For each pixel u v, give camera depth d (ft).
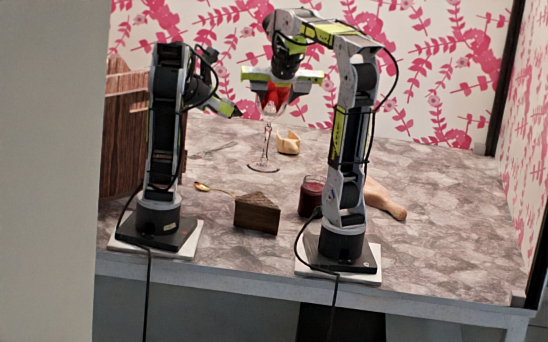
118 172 8.494
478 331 11.995
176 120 7.511
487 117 10.333
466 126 10.385
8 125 1.055
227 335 10.283
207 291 10.935
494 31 9.940
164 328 10.249
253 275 7.879
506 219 9.210
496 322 8.003
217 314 10.583
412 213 9.063
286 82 8.429
